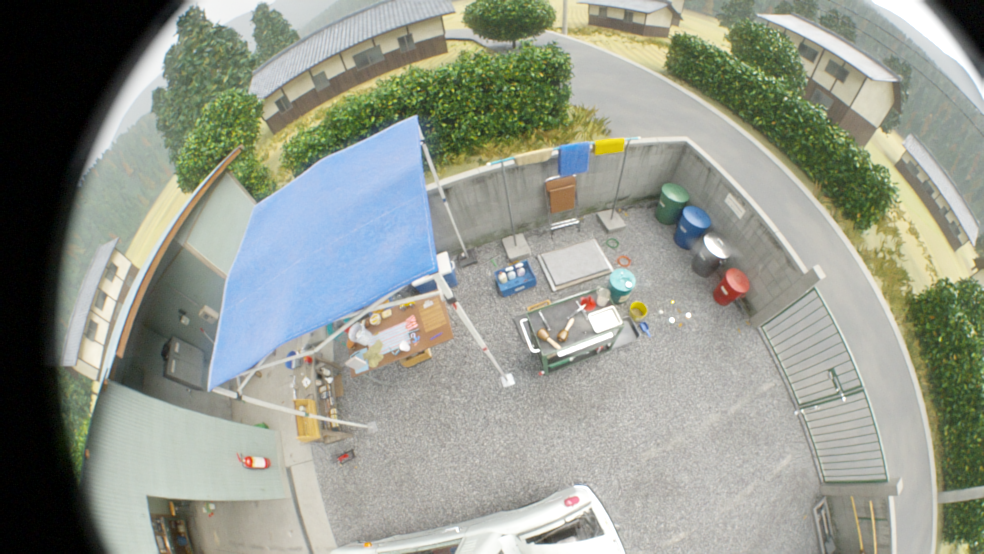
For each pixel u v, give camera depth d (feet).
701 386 9.996
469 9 19.386
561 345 7.772
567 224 12.240
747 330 10.889
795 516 7.647
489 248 12.352
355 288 3.681
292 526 7.229
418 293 11.505
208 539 5.171
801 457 8.656
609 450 9.214
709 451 9.058
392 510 8.171
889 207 10.730
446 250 11.781
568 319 8.064
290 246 4.263
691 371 10.236
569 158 8.580
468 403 9.794
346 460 8.745
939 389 7.966
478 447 9.230
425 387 10.001
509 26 23.328
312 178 5.074
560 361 8.749
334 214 4.503
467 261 11.840
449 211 9.264
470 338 10.749
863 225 13.992
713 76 20.394
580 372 10.266
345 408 9.562
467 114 12.852
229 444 5.554
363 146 5.447
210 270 5.315
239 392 3.588
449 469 8.891
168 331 4.871
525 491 8.683
